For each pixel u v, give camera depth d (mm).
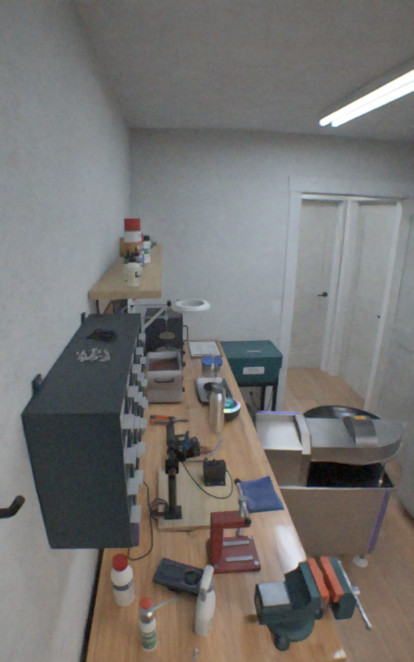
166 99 1718
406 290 2670
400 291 2742
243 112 1945
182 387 1961
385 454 1719
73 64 858
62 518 616
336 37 1023
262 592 828
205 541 1095
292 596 814
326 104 1724
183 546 1077
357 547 1857
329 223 3974
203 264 2688
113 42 1087
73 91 867
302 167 2511
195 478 1351
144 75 1387
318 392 3956
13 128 518
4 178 494
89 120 1070
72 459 576
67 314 845
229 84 1492
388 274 2938
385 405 2971
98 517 621
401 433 1787
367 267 3660
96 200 1210
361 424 1744
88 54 1029
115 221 1692
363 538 1833
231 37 1055
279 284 2781
